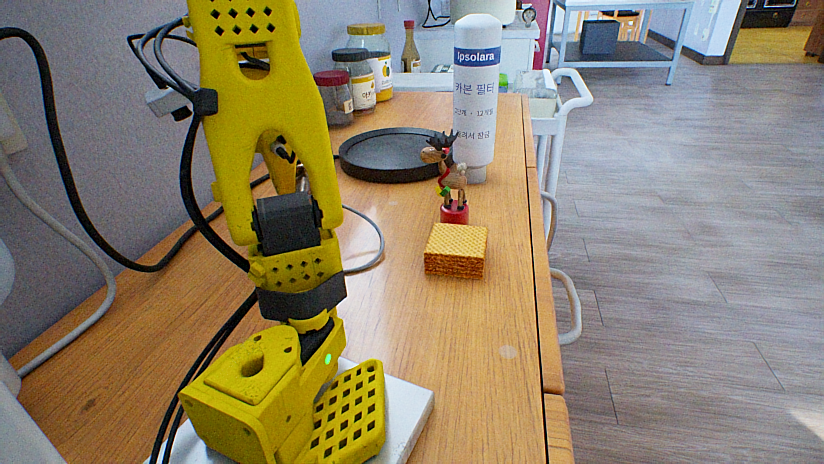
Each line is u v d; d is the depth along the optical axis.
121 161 0.443
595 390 1.234
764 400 1.194
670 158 2.654
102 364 0.334
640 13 5.624
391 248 0.460
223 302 0.392
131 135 0.453
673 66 4.083
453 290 0.397
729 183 2.336
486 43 0.490
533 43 1.595
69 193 0.332
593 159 2.679
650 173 2.477
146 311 0.385
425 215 0.519
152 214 0.488
